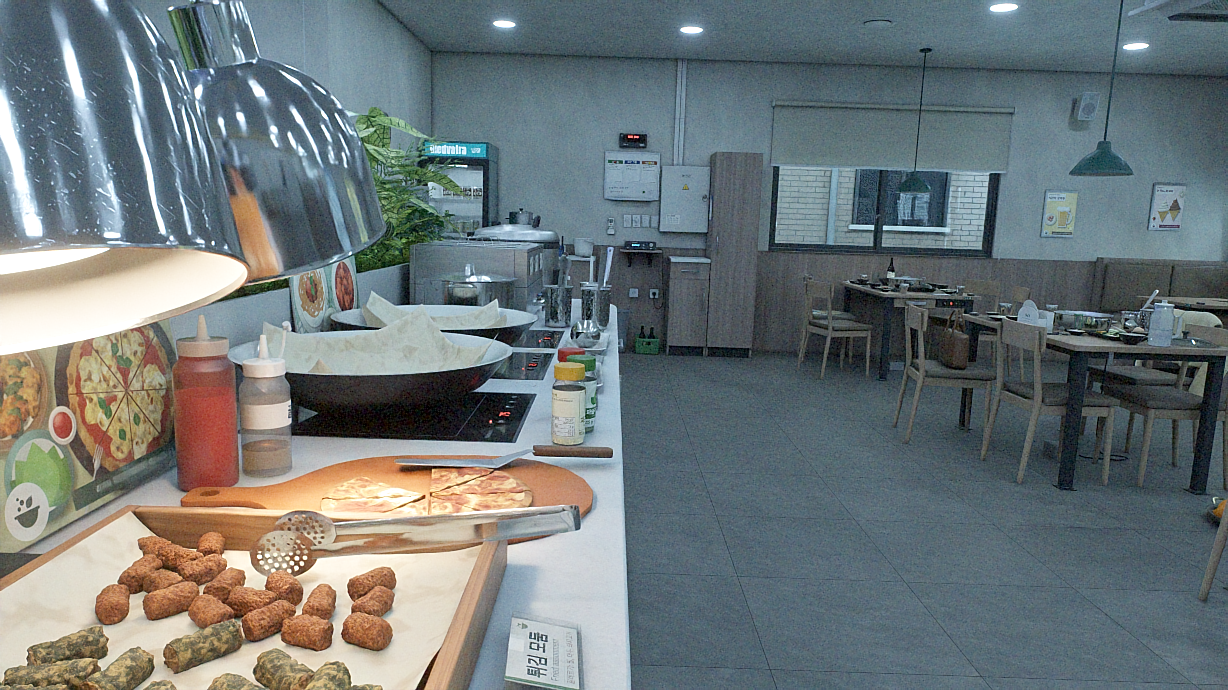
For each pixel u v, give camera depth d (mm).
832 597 2718
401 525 768
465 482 1007
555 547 846
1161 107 7575
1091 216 7735
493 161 7374
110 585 658
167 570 690
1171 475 4248
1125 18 5657
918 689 2190
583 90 7595
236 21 650
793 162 7663
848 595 2737
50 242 276
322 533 771
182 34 640
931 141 7624
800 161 7661
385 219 2430
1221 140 7617
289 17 4843
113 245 290
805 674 2245
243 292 1549
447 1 5789
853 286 7324
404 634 629
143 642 611
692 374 6652
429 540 729
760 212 7756
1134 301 7648
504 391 1596
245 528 782
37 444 825
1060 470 3976
